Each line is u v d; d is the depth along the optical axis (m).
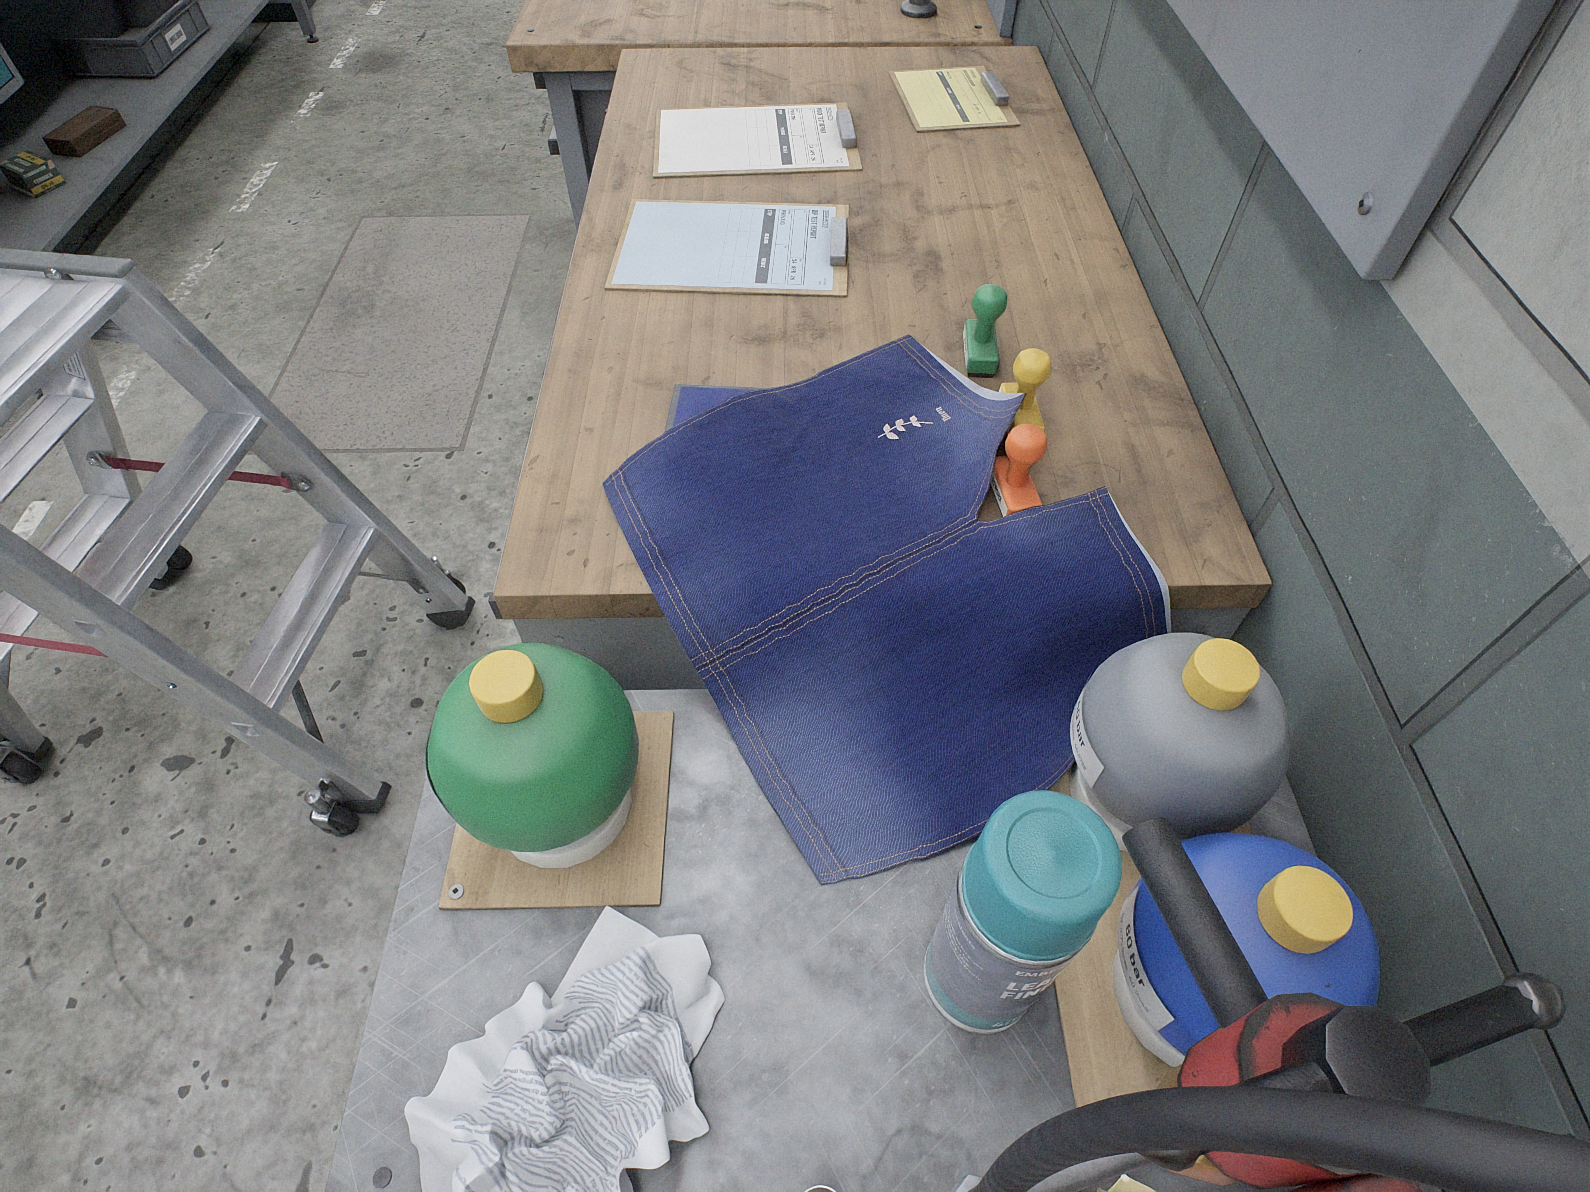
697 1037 0.517
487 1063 0.503
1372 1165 0.127
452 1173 0.479
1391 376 0.512
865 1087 0.505
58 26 3.041
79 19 2.887
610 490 0.685
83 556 1.500
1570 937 0.397
